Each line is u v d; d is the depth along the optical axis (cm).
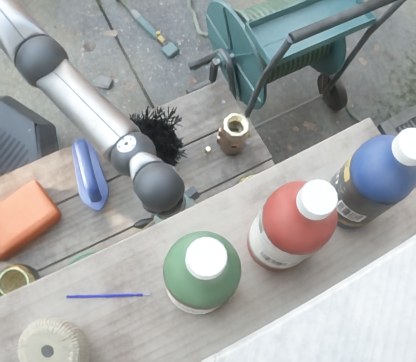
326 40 155.5
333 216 50.5
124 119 86.7
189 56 226.9
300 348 32.9
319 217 45.8
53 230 108.2
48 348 50.3
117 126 84.8
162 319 59.8
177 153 104.2
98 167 111.9
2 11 94.4
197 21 231.3
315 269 64.7
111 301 59.9
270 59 149.5
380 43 242.9
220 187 117.3
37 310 58.1
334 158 71.5
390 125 219.9
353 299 34.7
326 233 50.1
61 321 52.8
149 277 61.7
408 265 36.2
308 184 46.4
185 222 65.2
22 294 58.6
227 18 172.9
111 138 83.7
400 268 36.0
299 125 219.6
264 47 154.7
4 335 56.2
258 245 57.6
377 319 34.3
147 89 217.7
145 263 62.4
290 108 222.4
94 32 226.1
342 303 34.5
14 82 211.2
